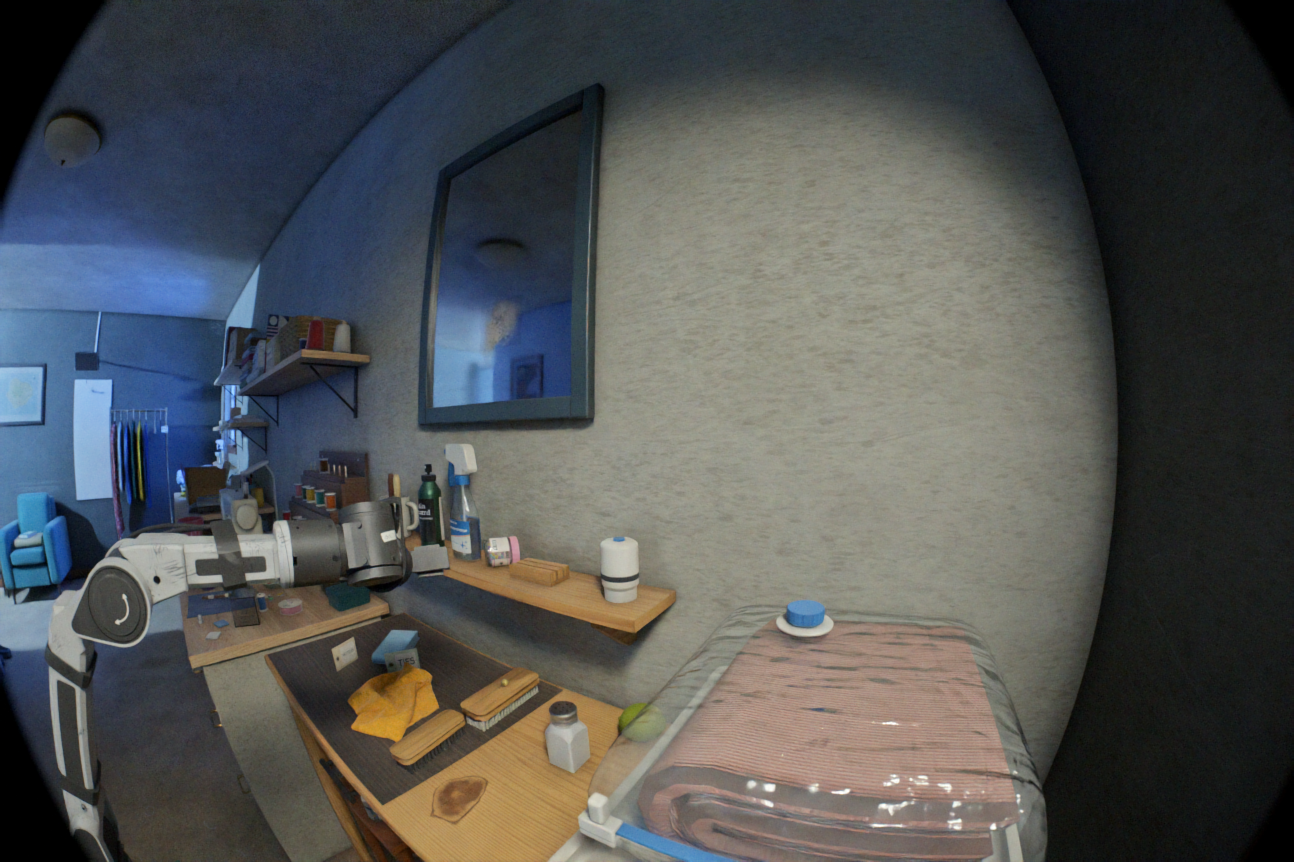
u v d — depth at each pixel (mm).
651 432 646
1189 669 159
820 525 539
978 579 444
